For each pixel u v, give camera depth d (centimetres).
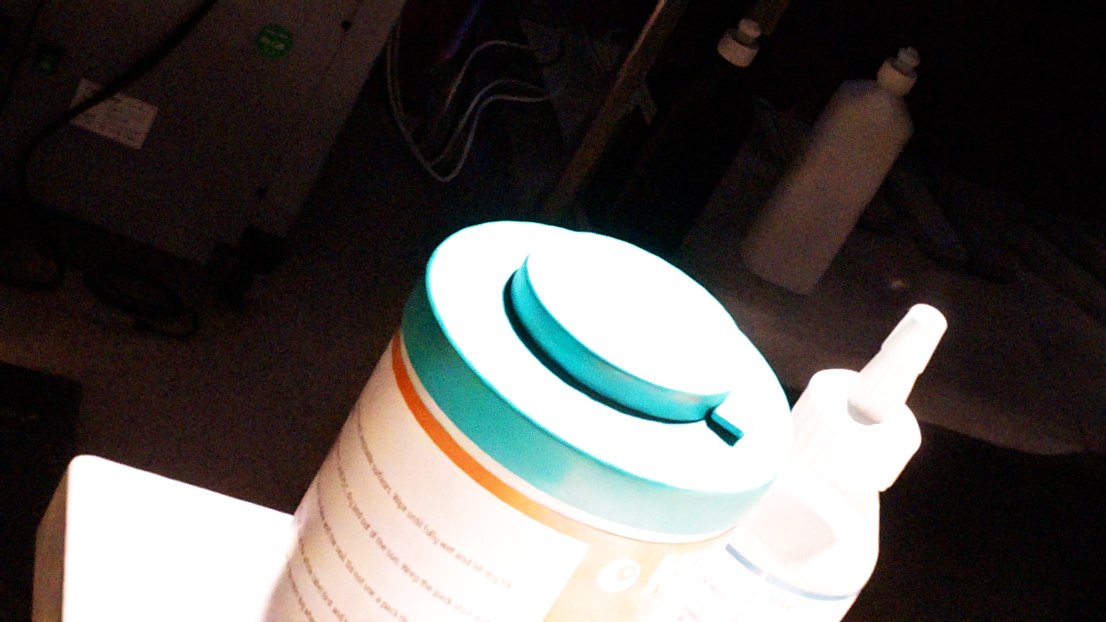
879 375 68.6
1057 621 260.1
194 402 220.9
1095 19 432.2
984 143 359.3
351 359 238.1
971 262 265.3
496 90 251.2
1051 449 242.6
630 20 334.7
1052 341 261.0
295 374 231.8
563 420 57.4
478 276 60.7
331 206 259.2
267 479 216.9
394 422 60.1
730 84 226.8
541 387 58.0
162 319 228.8
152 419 216.1
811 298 242.8
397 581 60.3
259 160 224.3
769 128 268.1
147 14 215.8
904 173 273.6
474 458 58.4
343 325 242.2
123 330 224.6
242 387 226.2
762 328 232.4
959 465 277.6
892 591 249.8
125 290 229.7
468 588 59.5
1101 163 375.7
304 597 62.5
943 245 263.0
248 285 233.0
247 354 230.7
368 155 271.5
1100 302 270.7
